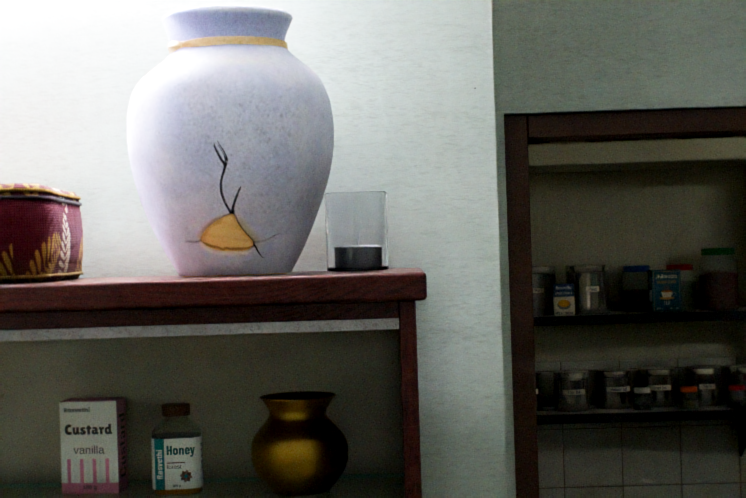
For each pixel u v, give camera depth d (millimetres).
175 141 1527
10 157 1801
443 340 1788
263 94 1528
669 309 4597
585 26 2303
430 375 1788
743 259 4833
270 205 1546
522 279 2325
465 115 1788
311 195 1586
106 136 1798
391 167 1790
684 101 2299
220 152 1517
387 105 1790
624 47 2302
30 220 1501
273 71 1546
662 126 2321
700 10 2299
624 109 2301
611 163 4401
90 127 1798
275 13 1588
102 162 1798
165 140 1533
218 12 1561
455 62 1788
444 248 1788
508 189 2325
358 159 1791
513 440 2305
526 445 2324
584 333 4844
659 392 4704
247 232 1548
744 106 2315
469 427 1787
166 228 1572
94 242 1798
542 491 4841
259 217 1545
